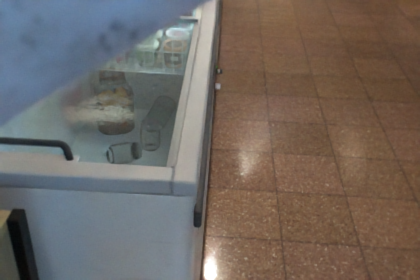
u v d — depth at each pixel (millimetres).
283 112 2906
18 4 90
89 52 108
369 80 3301
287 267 1925
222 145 2594
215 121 2789
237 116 2846
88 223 983
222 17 4167
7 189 941
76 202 953
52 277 1073
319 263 1950
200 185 1022
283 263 1940
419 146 2670
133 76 2378
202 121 1097
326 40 3844
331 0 4646
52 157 997
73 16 95
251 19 4158
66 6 92
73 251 1027
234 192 2281
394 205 2260
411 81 3311
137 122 2384
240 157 2512
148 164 2110
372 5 4566
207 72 1299
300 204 2233
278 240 2041
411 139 2724
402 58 3614
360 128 2796
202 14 1655
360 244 2047
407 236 2101
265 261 1944
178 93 2419
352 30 4037
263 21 4131
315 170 2450
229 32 3900
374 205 2253
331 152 2586
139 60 2015
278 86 3177
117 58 2004
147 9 101
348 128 2790
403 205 2264
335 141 2674
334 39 3867
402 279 1908
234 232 2067
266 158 2515
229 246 2000
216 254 1962
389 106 3019
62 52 103
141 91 2421
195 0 108
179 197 938
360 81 3283
